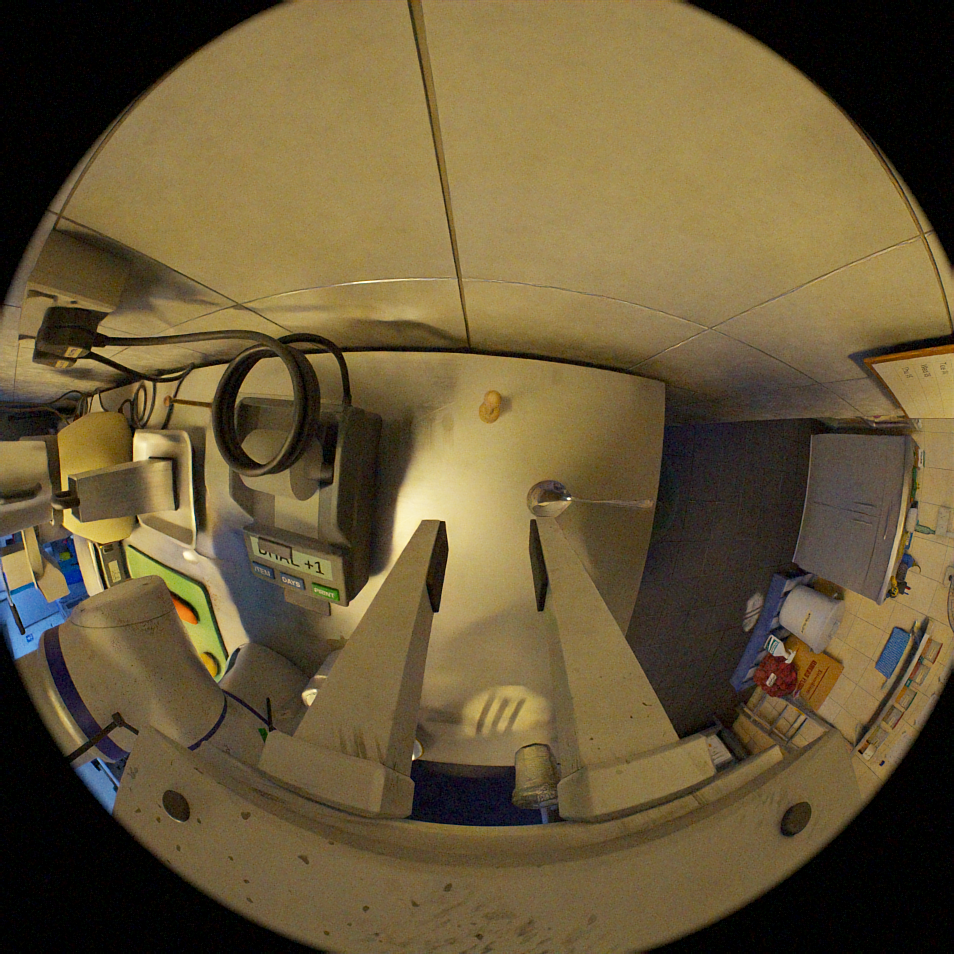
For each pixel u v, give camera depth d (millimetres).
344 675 52
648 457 310
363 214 106
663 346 245
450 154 71
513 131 58
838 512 874
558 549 93
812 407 261
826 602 805
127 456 277
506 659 330
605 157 63
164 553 325
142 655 108
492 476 312
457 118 52
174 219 55
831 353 120
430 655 330
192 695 143
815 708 611
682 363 278
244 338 151
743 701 1355
